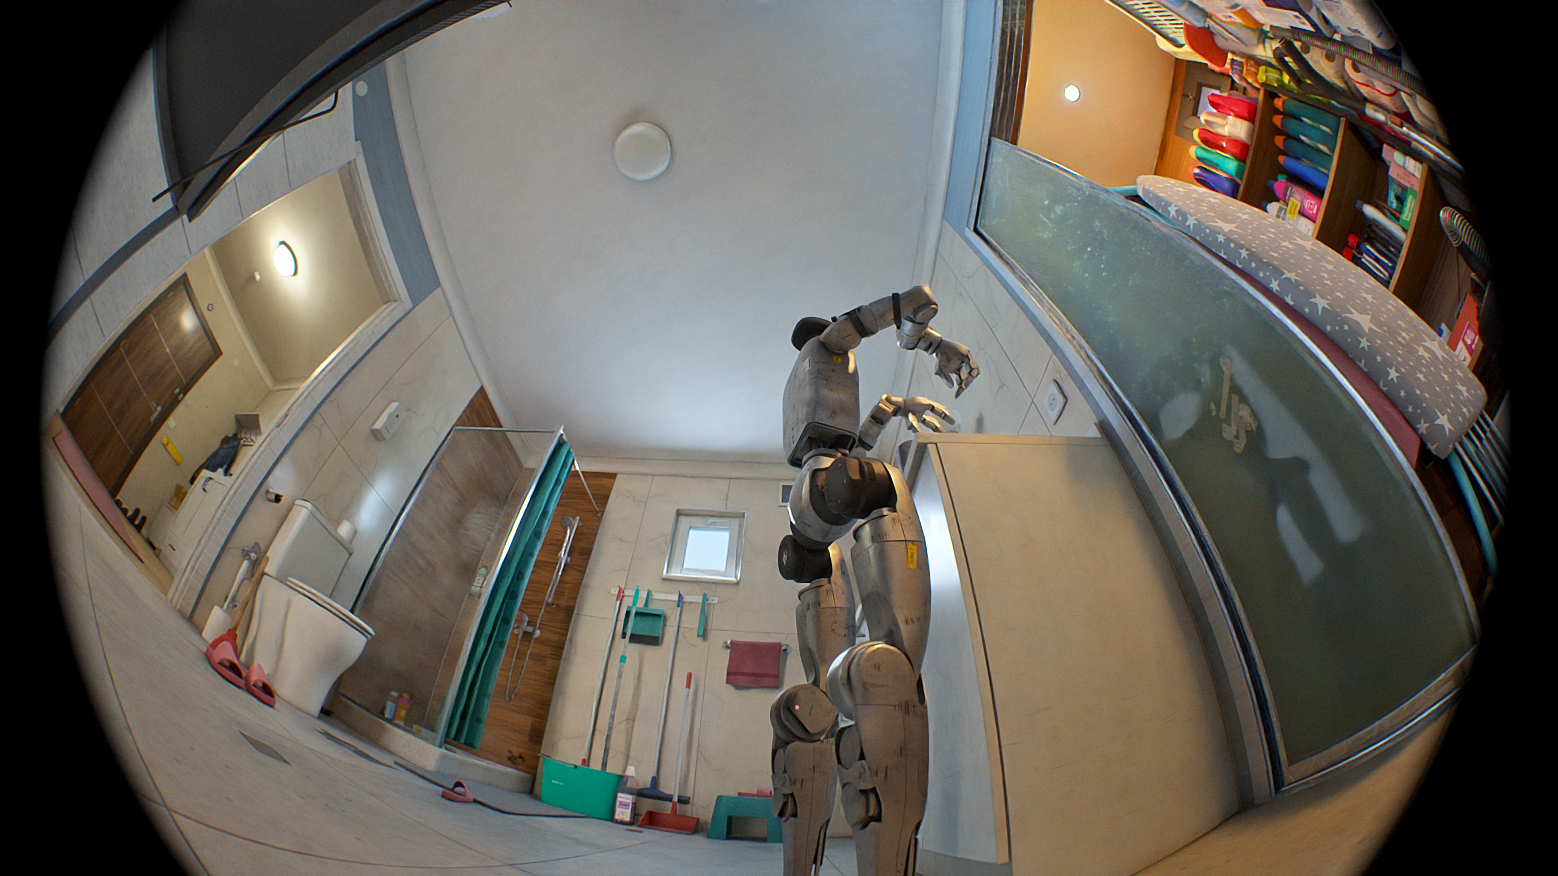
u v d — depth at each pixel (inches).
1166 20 27.02
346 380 62.03
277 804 5.77
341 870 5.03
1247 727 12.61
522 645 92.73
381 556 69.93
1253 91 23.91
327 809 9.21
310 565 46.62
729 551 117.61
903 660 18.52
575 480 132.52
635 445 130.93
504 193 78.05
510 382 115.26
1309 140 16.44
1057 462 32.17
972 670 21.62
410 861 9.60
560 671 89.09
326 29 10.23
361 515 66.08
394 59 49.86
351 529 58.63
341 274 86.52
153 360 45.51
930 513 32.30
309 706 30.82
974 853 15.40
